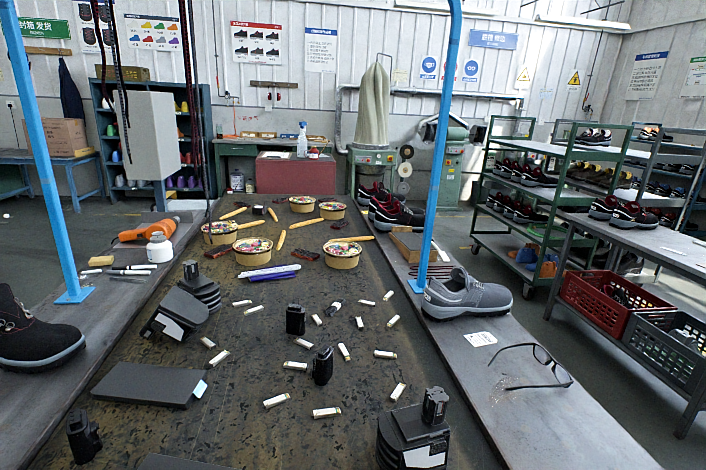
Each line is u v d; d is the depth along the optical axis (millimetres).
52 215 961
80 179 4539
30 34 3934
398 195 2148
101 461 593
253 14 4199
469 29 4601
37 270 2697
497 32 4642
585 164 3188
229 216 1815
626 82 4887
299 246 1507
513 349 932
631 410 1711
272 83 4418
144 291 1104
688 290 2958
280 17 4249
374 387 782
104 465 586
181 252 1390
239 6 4139
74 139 3882
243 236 1580
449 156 4614
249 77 4428
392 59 4432
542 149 2470
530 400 770
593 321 2064
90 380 756
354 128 4814
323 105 4670
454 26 941
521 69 4855
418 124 4920
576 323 2405
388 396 760
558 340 2215
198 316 874
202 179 572
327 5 4276
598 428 709
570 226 2194
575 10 4695
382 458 595
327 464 610
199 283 1004
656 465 638
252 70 4405
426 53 4628
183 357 839
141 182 4322
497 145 5193
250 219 1802
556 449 660
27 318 802
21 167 4222
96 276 1176
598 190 2725
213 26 4182
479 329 1009
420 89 4659
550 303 2369
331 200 2188
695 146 3706
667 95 4343
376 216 1707
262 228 1688
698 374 1518
